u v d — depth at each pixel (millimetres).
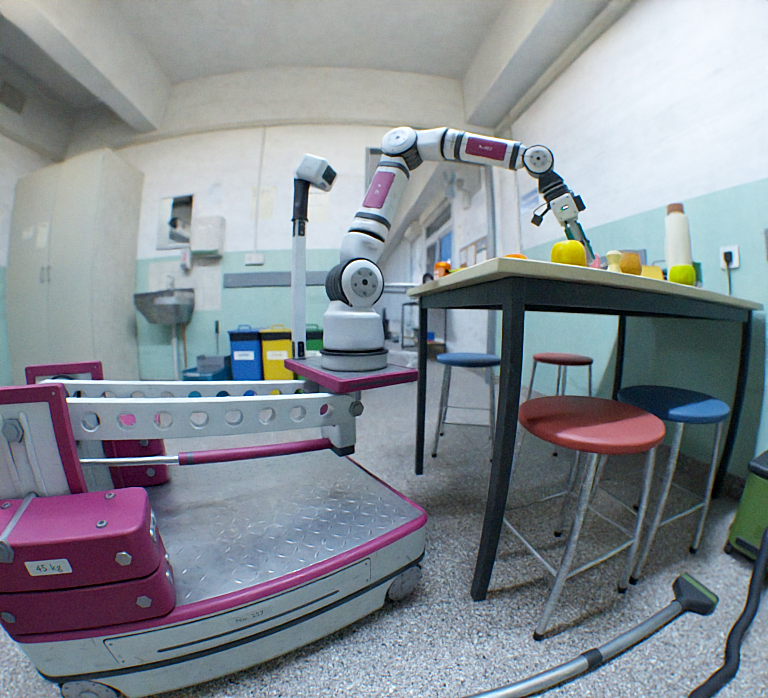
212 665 298
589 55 1167
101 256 1749
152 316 2070
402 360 4307
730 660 179
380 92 2356
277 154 2312
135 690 212
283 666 380
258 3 1389
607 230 1394
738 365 712
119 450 532
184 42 1587
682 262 666
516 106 2083
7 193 1338
